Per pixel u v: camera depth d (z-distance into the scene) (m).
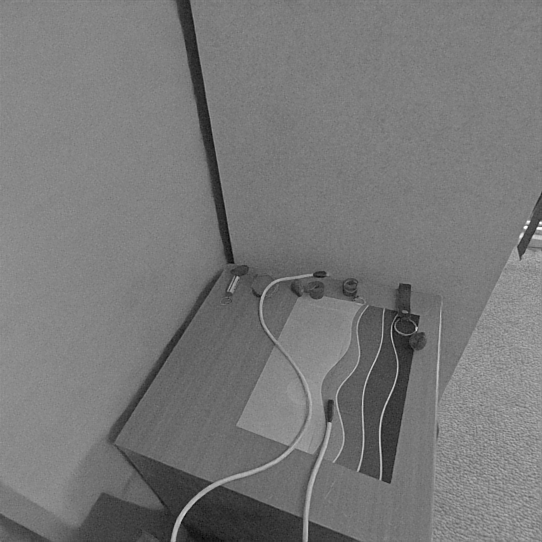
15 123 0.355
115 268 0.524
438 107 0.492
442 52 0.451
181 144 0.618
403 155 0.549
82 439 0.527
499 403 1.059
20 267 0.388
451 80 0.467
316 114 0.555
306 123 0.570
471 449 0.981
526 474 0.922
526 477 0.918
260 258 0.801
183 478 0.531
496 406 1.054
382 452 0.470
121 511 0.656
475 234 0.590
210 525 0.700
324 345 0.602
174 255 0.662
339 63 0.499
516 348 1.179
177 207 0.642
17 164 0.364
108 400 0.565
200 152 0.678
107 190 0.482
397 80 0.488
